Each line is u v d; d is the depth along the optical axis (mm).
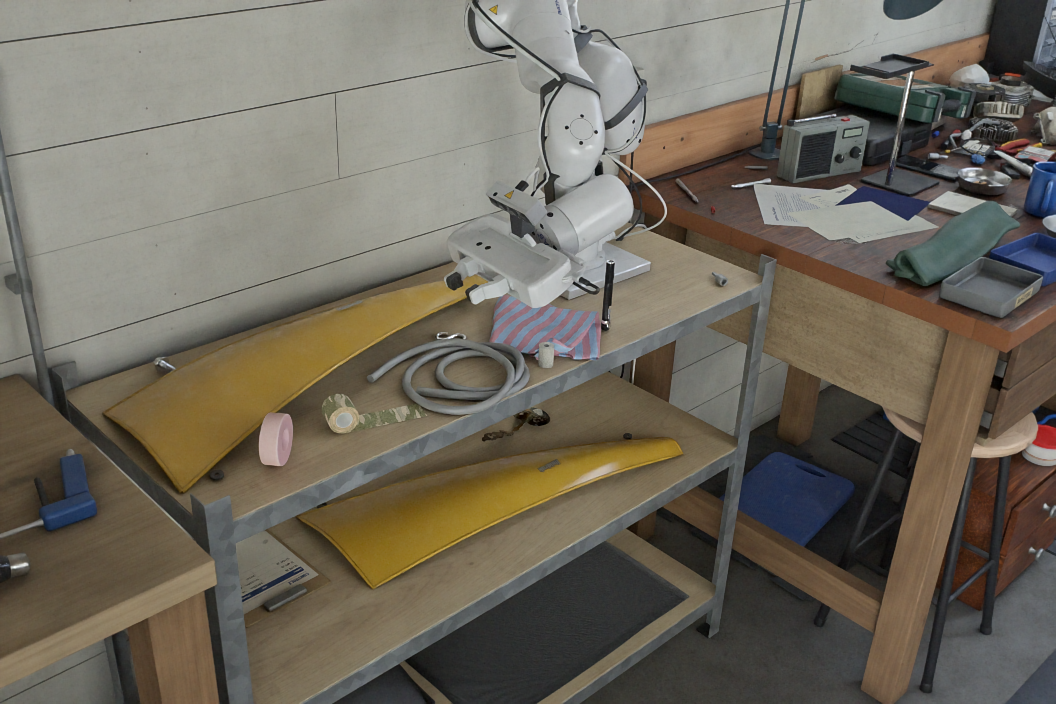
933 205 2304
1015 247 2100
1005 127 2738
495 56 1639
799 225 2198
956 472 2031
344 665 1663
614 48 1797
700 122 2453
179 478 1433
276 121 1730
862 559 2391
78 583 1205
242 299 1812
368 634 1722
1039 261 2079
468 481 1984
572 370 1744
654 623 2322
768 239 2130
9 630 1139
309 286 1897
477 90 1993
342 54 1768
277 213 1796
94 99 1519
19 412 1499
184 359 1722
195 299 1750
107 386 1643
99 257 1611
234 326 1821
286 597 1772
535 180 1459
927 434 2028
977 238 2083
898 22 2919
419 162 1963
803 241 2128
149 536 1280
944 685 2363
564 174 1463
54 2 1436
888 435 3217
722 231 2197
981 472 2537
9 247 1515
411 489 1981
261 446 1442
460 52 1933
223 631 1433
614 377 2451
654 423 2291
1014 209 2298
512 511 1944
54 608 1170
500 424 2265
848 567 2691
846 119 2436
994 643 2481
